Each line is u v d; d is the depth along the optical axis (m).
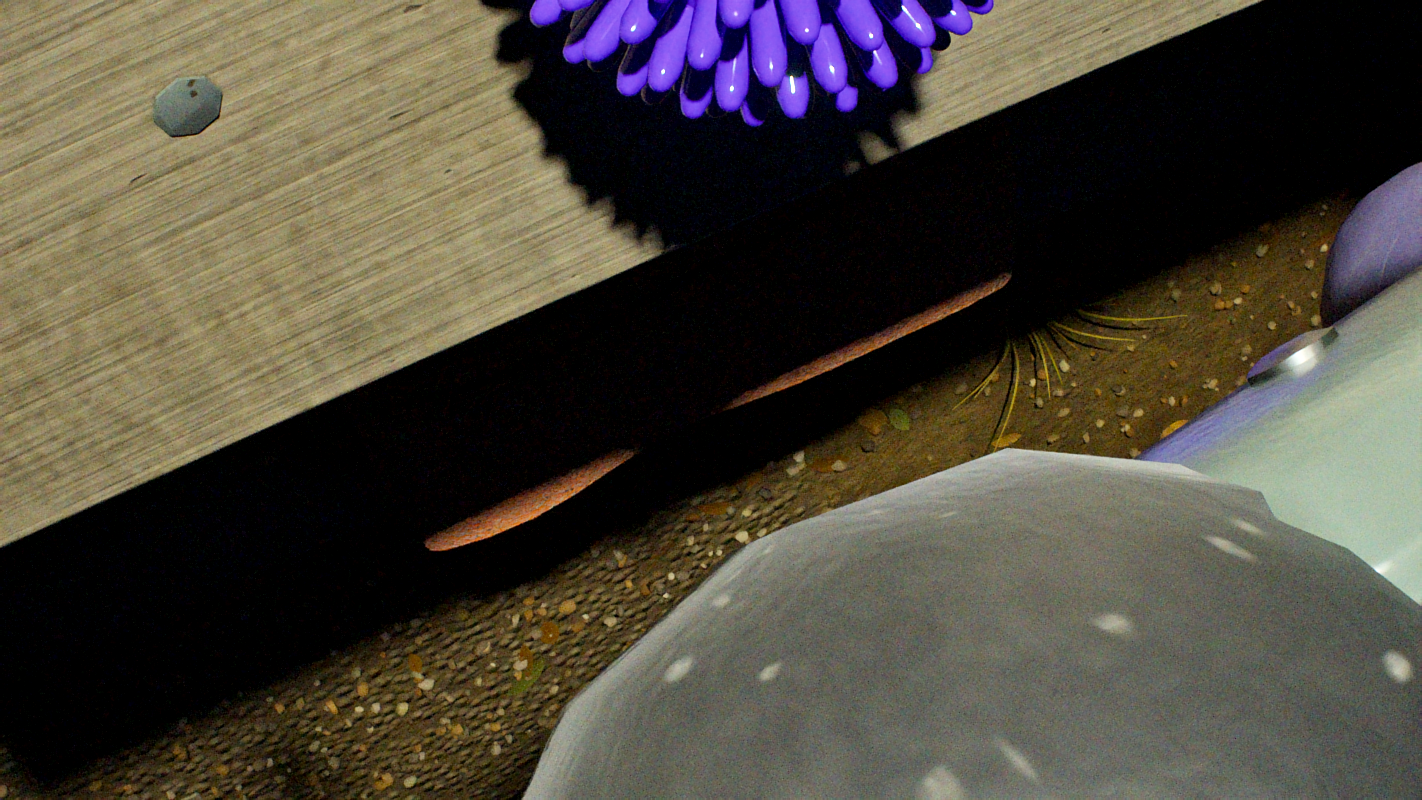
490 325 0.343
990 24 0.347
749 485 1.753
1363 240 0.100
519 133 0.317
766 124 0.340
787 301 0.783
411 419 0.737
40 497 0.323
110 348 0.309
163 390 0.320
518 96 0.311
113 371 0.312
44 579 0.788
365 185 0.310
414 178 0.313
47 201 0.284
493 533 0.807
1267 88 0.922
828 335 0.808
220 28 0.278
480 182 0.320
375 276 0.324
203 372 0.321
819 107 0.342
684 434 1.664
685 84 0.251
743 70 0.244
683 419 0.817
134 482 0.331
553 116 0.317
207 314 0.313
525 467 0.783
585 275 0.345
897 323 0.823
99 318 0.304
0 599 0.784
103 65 0.273
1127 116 0.891
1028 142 0.873
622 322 0.741
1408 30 0.940
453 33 0.297
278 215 0.306
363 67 0.294
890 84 0.246
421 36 0.295
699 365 0.789
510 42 0.303
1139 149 0.911
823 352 0.815
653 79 0.242
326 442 0.807
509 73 0.307
